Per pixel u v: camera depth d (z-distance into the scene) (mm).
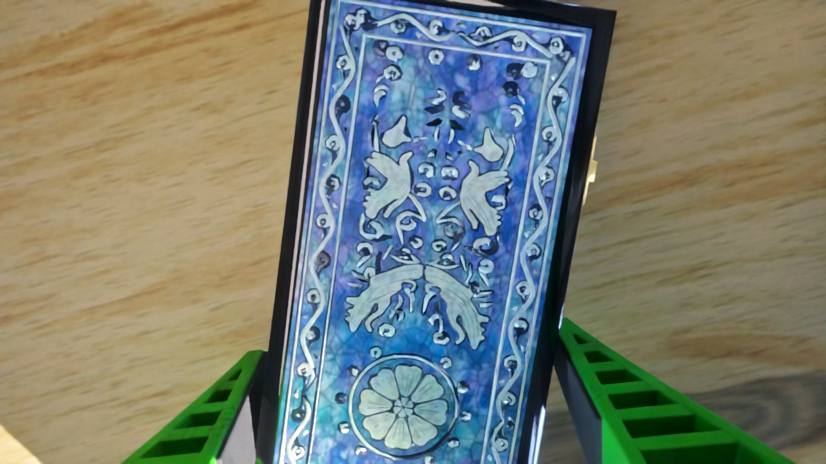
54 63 163
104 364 173
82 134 165
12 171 167
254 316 171
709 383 173
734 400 173
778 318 170
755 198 167
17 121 165
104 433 176
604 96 163
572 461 176
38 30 162
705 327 171
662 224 168
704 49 162
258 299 171
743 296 170
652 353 172
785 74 163
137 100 164
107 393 174
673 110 164
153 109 165
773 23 161
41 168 167
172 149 166
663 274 169
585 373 136
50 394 174
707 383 173
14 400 174
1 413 175
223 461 125
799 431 174
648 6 161
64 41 163
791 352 172
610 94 163
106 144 166
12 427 175
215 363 173
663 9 161
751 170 166
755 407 174
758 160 165
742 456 110
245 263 169
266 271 170
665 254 168
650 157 165
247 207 168
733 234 168
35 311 171
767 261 169
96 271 170
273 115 165
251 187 167
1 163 167
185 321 172
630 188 166
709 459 111
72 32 162
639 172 166
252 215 168
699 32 161
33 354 173
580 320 171
